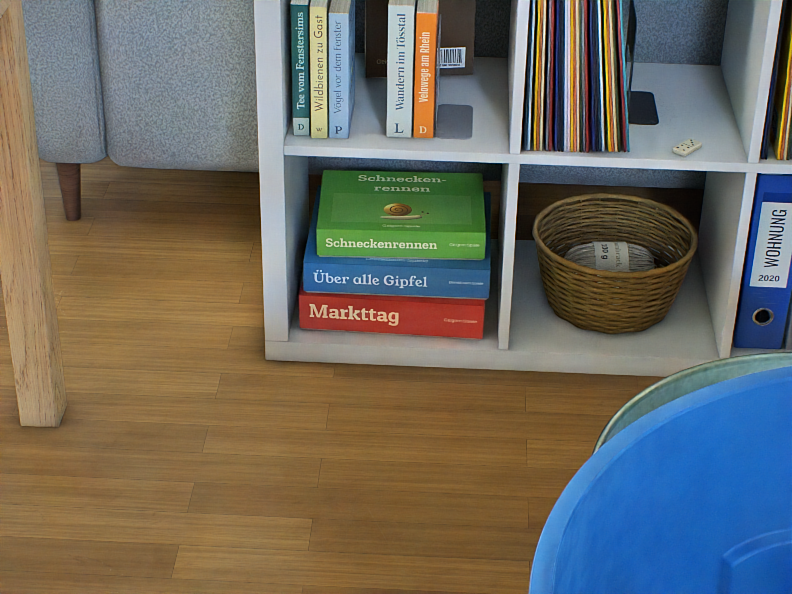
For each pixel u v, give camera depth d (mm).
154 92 2848
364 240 2614
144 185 3178
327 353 2664
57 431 2507
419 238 2611
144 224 3050
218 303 2822
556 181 2917
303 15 2393
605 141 2498
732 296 2571
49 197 3132
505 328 2625
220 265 2929
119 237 3008
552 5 2342
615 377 2651
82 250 2967
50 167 3236
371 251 2625
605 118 2494
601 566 1250
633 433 1228
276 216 2534
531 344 2661
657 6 2721
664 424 1246
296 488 2399
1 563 2251
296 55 2428
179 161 2923
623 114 2428
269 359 2677
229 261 2941
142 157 2922
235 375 2641
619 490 1231
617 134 2446
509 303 2600
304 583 2227
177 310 2801
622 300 2625
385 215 2645
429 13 2382
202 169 2945
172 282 2878
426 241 2613
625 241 2831
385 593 2212
